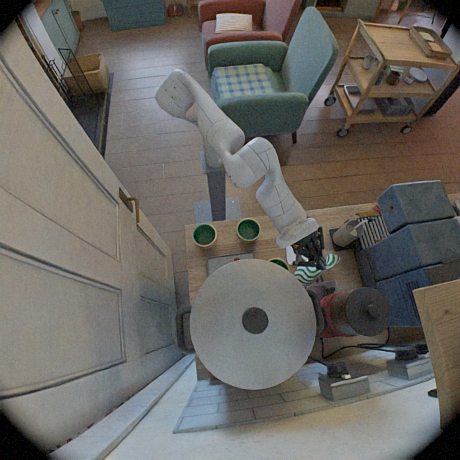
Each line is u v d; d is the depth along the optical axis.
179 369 1.129
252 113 1.890
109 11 2.808
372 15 3.192
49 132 0.572
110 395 0.623
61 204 0.592
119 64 2.806
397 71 1.967
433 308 0.304
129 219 1.078
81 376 0.537
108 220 0.879
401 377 0.530
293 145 2.403
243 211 2.144
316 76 1.759
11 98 0.436
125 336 0.815
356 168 2.324
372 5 3.044
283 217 0.539
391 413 0.385
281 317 0.469
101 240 0.795
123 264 0.920
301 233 0.515
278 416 0.465
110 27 2.997
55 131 0.594
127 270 0.952
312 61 1.752
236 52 2.084
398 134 2.495
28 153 0.484
